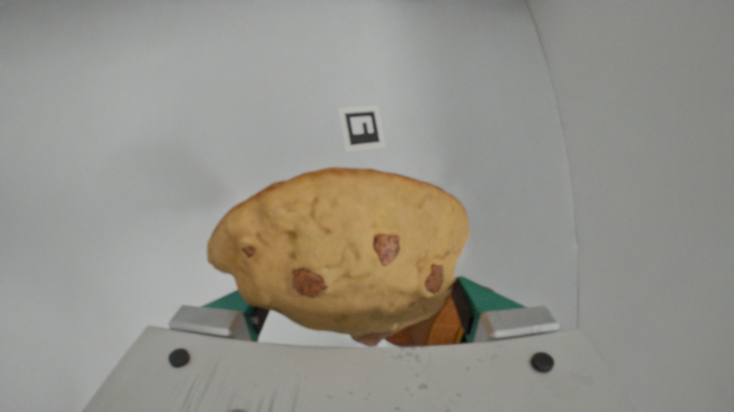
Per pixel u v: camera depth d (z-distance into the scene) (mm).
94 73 215
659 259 338
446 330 174
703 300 258
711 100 223
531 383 55
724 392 183
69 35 200
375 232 80
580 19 388
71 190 207
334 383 61
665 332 319
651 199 346
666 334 316
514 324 79
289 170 291
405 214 83
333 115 311
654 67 296
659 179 328
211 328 82
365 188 78
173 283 244
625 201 391
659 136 317
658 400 306
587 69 408
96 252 216
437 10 376
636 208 373
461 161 376
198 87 258
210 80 262
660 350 323
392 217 82
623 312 402
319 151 304
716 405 190
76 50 205
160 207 243
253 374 62
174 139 249
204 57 260
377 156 329
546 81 473
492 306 93
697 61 228
